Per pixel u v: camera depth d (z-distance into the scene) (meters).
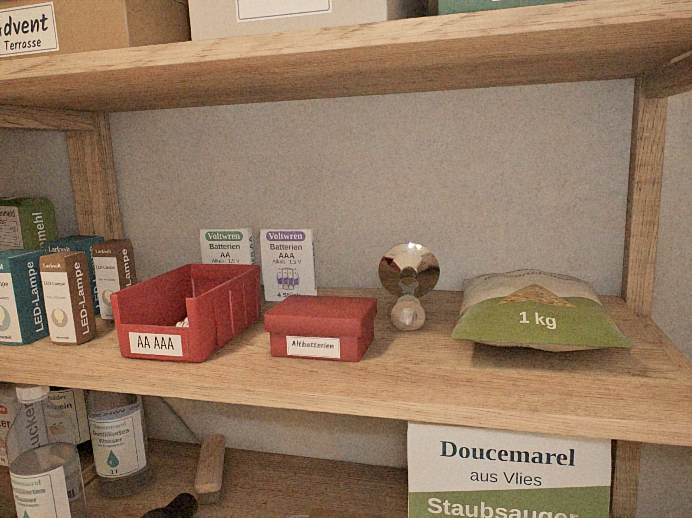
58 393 0.955
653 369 0.527
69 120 0.863
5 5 0.541
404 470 0.923
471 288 0.656
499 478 0.545
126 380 0.558
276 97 0.795
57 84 0.570
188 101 0.802
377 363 0.569
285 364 0.576
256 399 0.521
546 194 0.789
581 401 0.468
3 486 0.922
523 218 0.804
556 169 0.778
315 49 0.439
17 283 0.654
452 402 0.476
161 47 0.474
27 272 0.667
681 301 0.770
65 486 0.731
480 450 0.543
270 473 0.930
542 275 0.622
